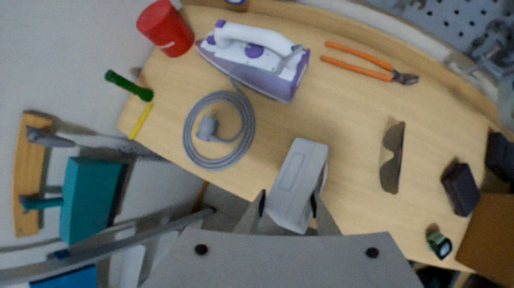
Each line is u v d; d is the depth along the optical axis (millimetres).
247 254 77
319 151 188
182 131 431
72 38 251
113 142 488
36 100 221
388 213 349
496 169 274
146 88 441
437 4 189
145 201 734
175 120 445
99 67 355
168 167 828
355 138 382
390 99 380
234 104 421
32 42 163
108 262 560
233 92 433
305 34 428
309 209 222
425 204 336
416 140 359
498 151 265
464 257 259
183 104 448
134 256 567
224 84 439
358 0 301
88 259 347
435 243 300
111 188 472
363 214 358
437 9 198
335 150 385
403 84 371
